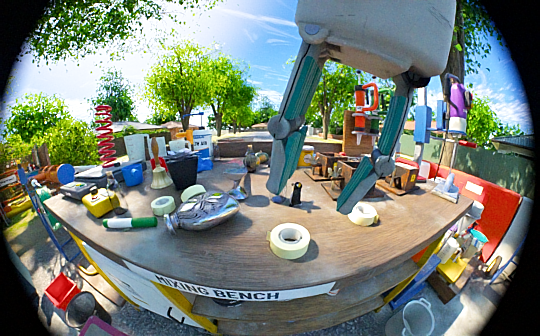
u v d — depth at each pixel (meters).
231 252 0.165
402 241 0.138
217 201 0.219
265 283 0.121
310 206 0.281
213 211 0.200
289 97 0.069
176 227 0.182
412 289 0.377
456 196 0.168
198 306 0.280
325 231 0.201
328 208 0.268
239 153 0.796
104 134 0.364
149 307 0.331
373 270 0.118
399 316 0.252
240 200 0.311
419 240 0.125
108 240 0.124
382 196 0.285
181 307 0.234
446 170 0.841
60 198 0.159
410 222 0.172
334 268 0.131
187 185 0.360
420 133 0.512
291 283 0.119
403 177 0.290
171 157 0.324
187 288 0.115
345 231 0.194
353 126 0.721
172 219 0.180
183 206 0.202
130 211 0.218
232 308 0.294
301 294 0.119
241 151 0.793
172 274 0.114
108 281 0.279
